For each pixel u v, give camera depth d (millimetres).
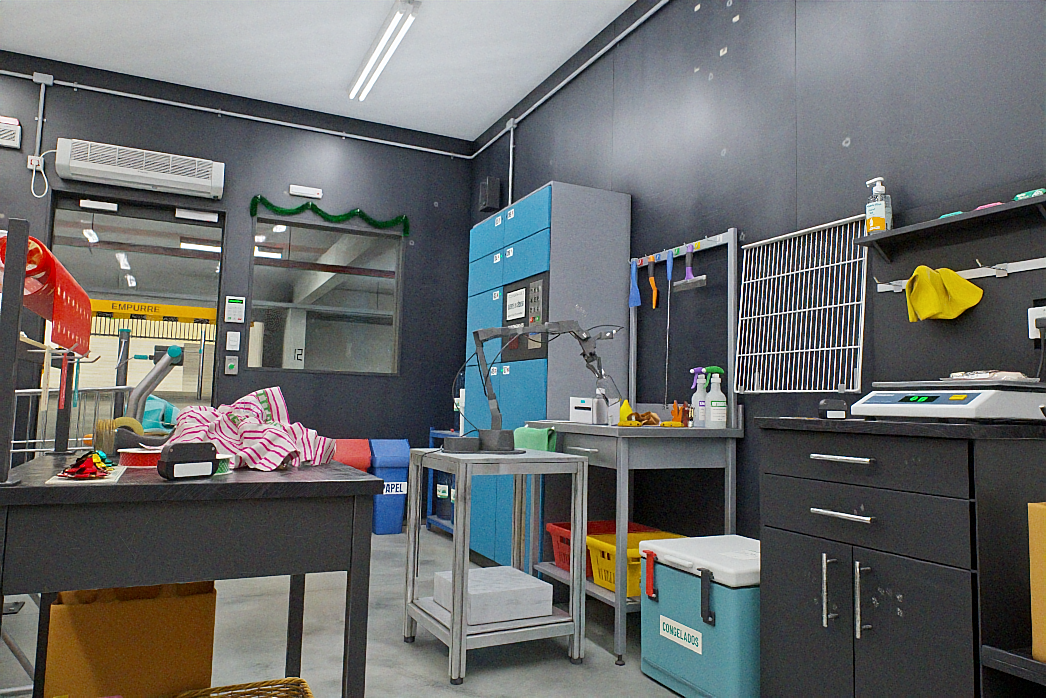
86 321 1308
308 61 4320
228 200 4763
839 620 1722
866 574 1664
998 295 1885
